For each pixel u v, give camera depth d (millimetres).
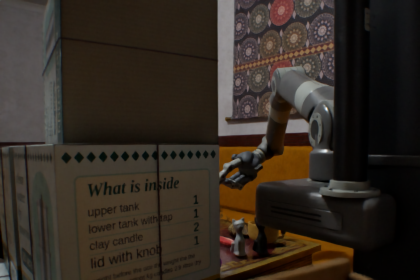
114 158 480
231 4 2676
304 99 779
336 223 500
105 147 470
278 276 159
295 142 2185
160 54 586
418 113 482
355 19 467
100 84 533
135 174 504
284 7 2263
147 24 569
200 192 591
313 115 690
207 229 607
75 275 451
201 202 594
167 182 543
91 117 530
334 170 508
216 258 626
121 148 486
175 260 563
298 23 2191
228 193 2675
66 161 435
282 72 986
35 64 4154
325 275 170
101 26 527
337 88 492
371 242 465
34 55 4138
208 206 605
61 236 436
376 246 470
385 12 510
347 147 487
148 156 517
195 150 578
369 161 531
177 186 557
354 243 480
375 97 534
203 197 596
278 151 1356
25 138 4140
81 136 524
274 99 1096
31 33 4094
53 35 564
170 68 598
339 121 492
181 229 567
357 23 468
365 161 490
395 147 513
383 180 516
